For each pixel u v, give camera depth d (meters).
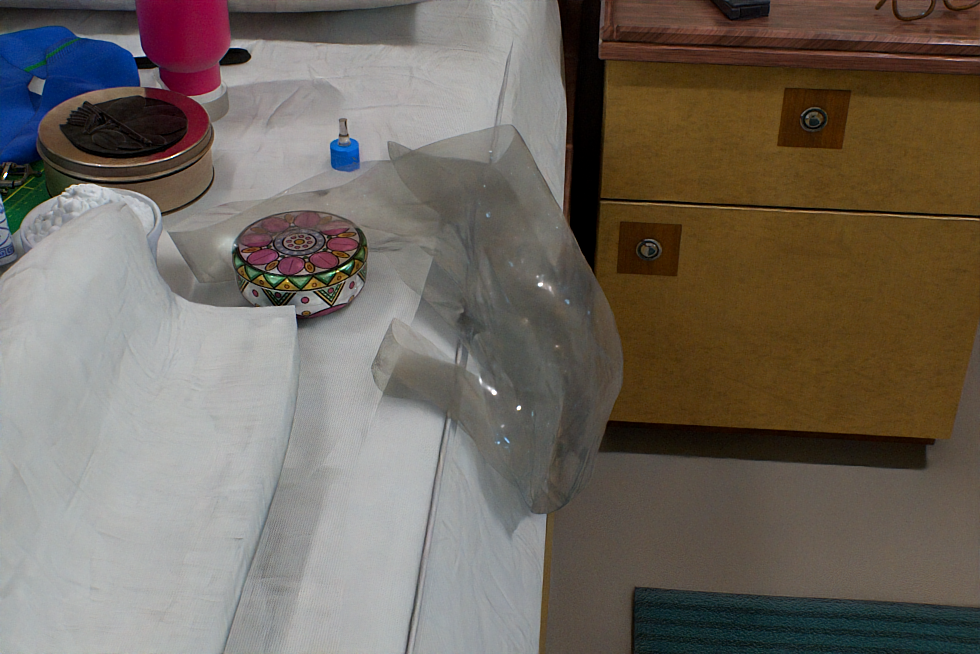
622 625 1.607
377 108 1.231
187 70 1.174
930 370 1.717
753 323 1.700
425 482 0.859
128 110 1.108
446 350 0.966
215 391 0.836
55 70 1.272
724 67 1.521
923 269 1.640
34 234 0.975
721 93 1.538
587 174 2.110
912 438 1.857
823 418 1.770
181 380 0.842
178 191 1.085
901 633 1.588
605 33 1.498
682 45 1.502
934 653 1.565
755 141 1.566
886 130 1.547
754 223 1.624
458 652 0.804
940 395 1.737
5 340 0.737
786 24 1.547
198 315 0.914
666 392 1.767
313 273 0.950
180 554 0.727
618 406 1.785
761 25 1.544
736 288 1.674
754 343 1.716
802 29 1.536
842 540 1.719
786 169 1.583
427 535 0.825
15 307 0.762
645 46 1.504
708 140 1.570
